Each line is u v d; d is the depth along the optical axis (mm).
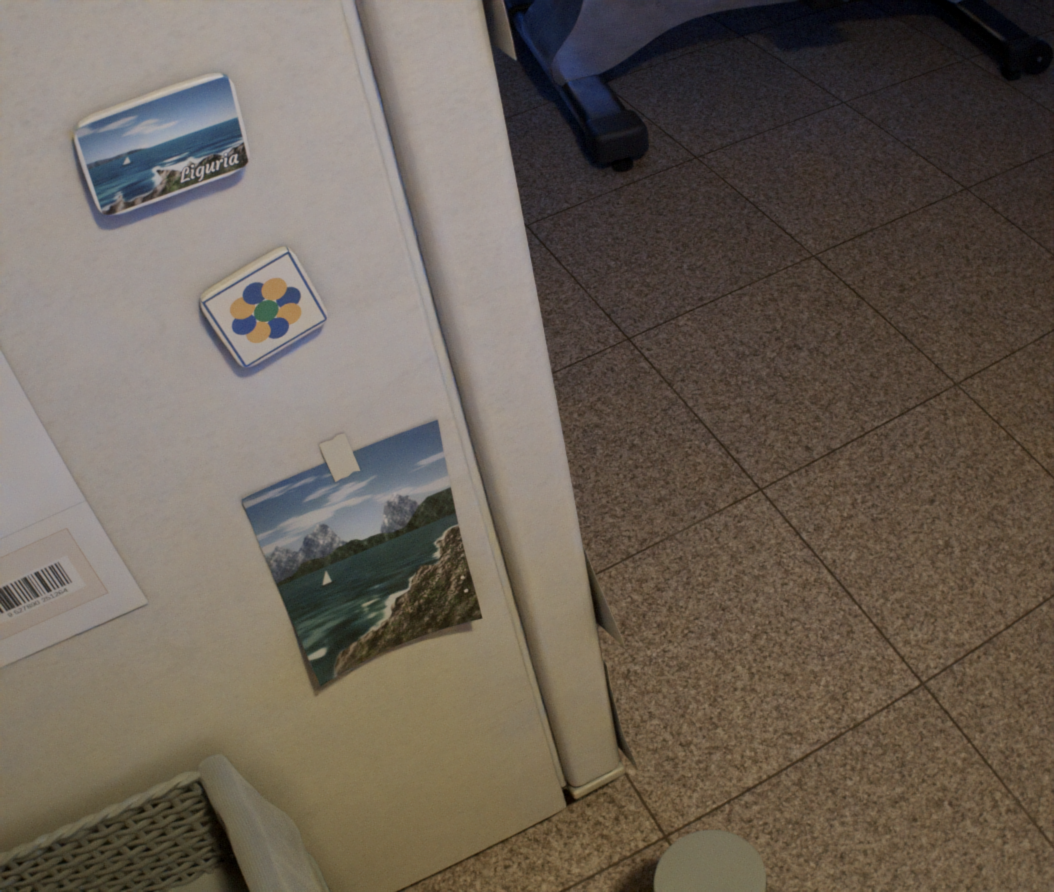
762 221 1601
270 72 430
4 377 460
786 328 1442
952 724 1032
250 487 573
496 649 775
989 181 1599
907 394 1333
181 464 542
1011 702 1034
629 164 1737
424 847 933
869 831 975
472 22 457
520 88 1964
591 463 1336
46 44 376
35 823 674
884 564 1174
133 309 473
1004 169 1616
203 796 698
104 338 475
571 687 858
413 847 924
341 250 505
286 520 600
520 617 784
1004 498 1204
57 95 392
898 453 1273
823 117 1770
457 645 751
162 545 571
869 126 1737
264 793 767
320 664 682
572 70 1806
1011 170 1612
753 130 1768
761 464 1295
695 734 1077
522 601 759
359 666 717
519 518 691
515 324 585
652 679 1128
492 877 1006
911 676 1077
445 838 939
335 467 591
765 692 1096
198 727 684
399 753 810
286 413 553
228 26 408
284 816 747
